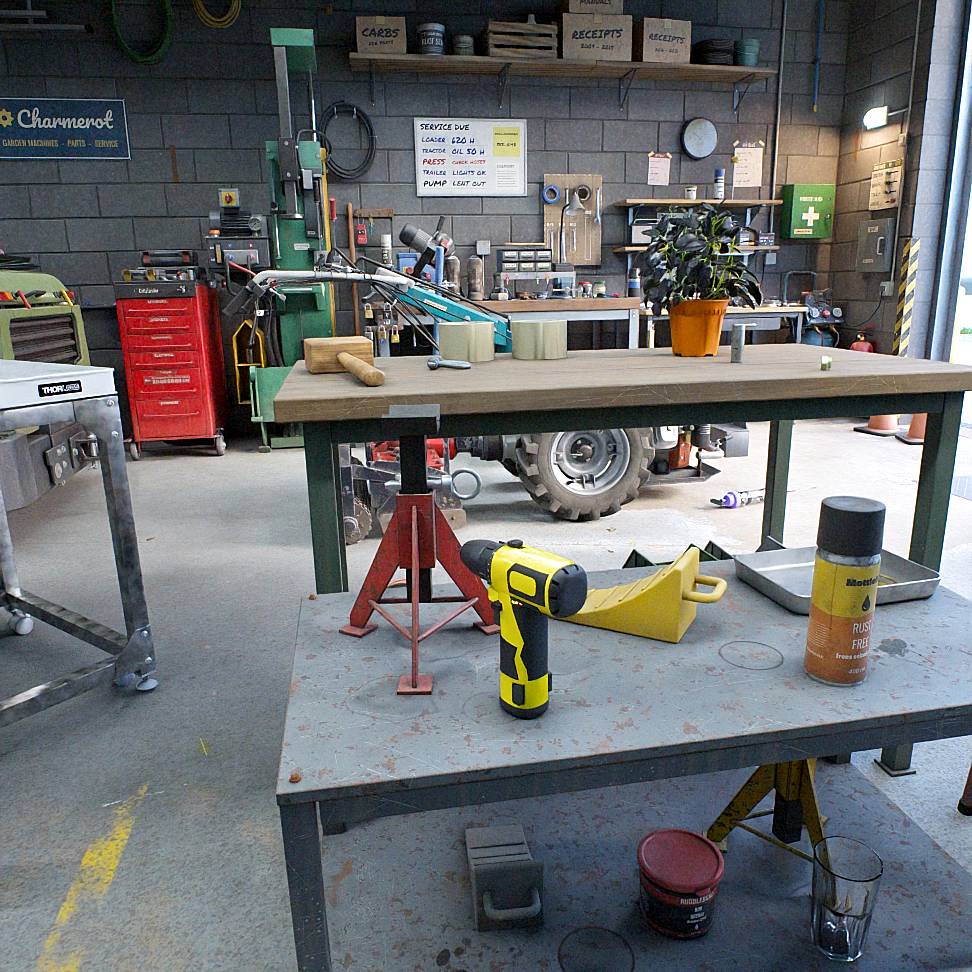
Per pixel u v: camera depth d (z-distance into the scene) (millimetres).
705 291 1459
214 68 4615
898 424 5113
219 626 2249
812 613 845
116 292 4175
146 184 4714
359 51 4490
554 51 4664
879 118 4915
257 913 1205
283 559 2799
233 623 2268
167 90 4599
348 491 2852
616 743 741
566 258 5263
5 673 1987
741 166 5337
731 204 5221
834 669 832
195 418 4431
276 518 3302
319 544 1182
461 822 1214
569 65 4714
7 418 1528
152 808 1456
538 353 1574
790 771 1065
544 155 5088
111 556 2863
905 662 884
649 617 950
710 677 862
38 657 2073
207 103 4656
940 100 4603
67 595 2499
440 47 4611
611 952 969
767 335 5696
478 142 4985
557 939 990
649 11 4974
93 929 1176
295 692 847
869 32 5030
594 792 1279
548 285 5181
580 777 731
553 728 769
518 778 719
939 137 4660
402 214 5025
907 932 985
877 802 1236
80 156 4601
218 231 4361
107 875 1287
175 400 4386
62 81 4488
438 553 931
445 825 1207
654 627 950
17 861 1321
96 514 3413
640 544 2885
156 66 4557
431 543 894
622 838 1171
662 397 1190
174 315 4693
